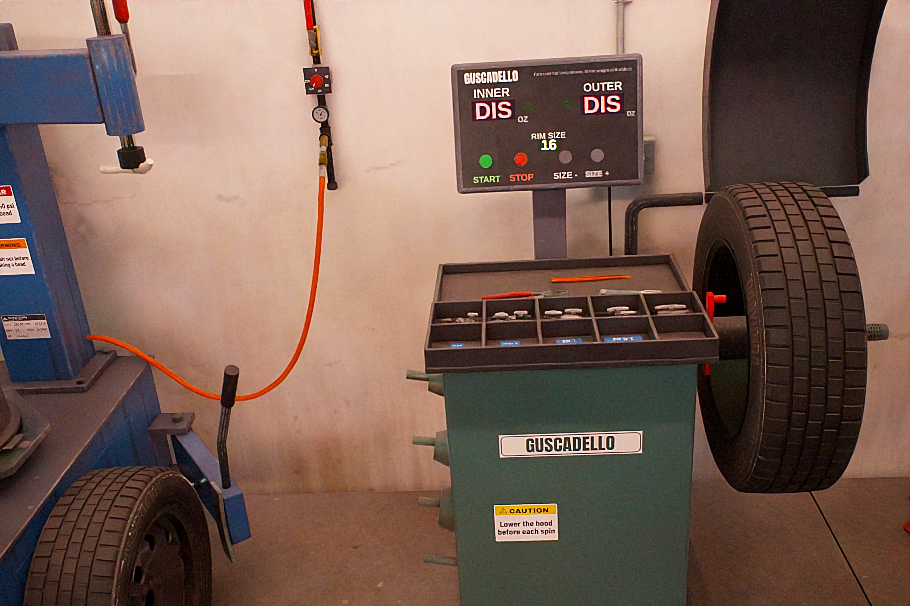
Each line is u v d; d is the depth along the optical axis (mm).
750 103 2352
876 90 2381
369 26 2367
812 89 2335
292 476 2962
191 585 2302
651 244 2582
